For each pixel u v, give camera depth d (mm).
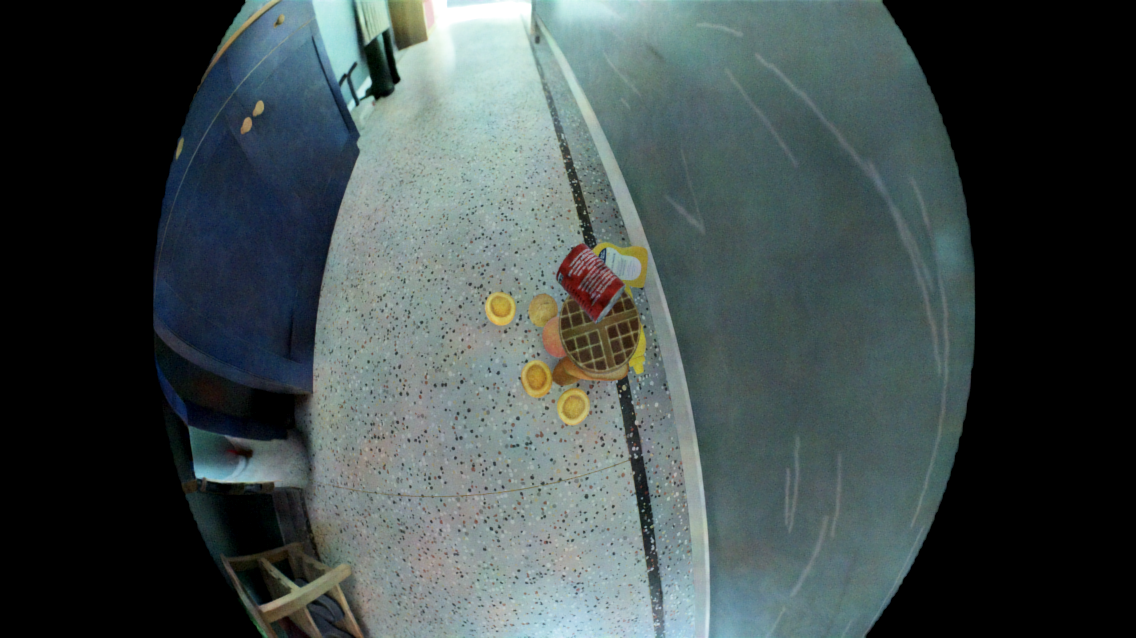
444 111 864
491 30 1335
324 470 388
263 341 259
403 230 652
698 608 357
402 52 1198
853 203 118
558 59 1097
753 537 267
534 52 1157
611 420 559
